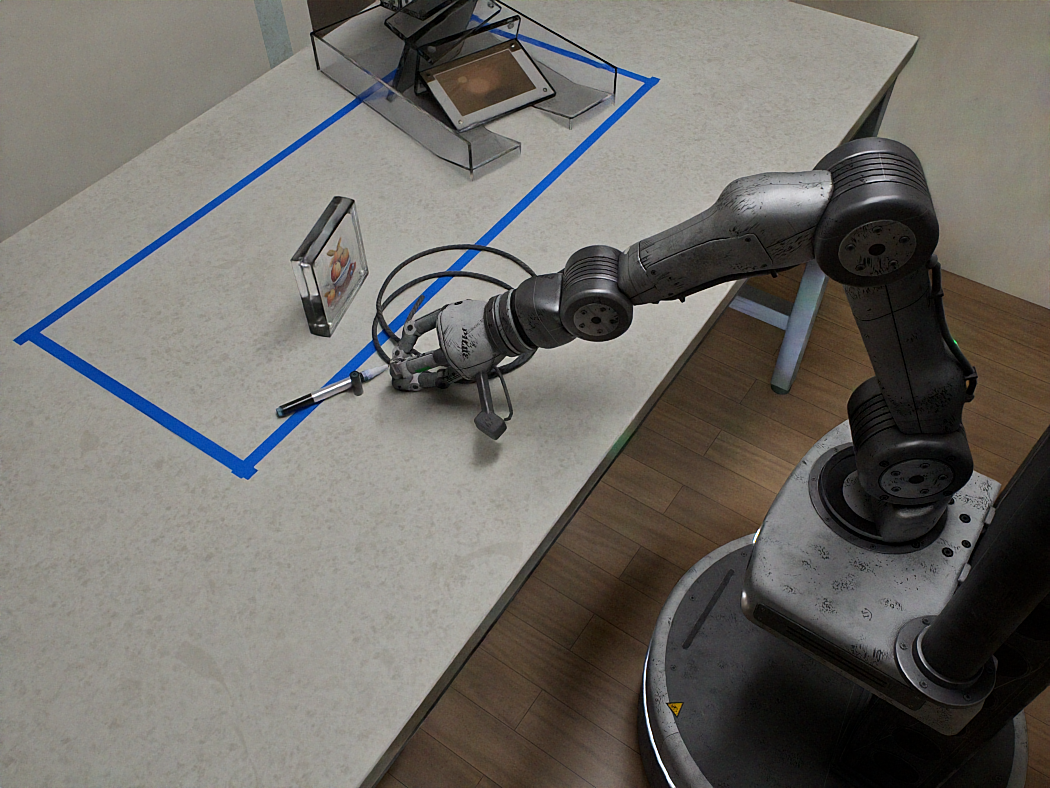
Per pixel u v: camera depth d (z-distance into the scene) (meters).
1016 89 1.833
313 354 0.961
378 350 0.957
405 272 1.041
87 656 0.749
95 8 1.151
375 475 0.861
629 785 1.436
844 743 1.231
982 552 0.907
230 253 1.064
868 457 0.876
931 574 0.932
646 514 1.753
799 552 0.949
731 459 1.835
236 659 0.746
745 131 1.209
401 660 0.743
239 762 0.694
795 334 1.804
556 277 0.815
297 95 1.275
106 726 0.712
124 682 0.735
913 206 0.655
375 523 0.827
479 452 0.877
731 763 1.222
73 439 0.892
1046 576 0.693
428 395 0.923
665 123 1.223
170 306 1.009
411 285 1.023
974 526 0.968
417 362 0.849
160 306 1.009
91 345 0.972
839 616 0.903
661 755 1.286
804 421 1.895
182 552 0.810
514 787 1.435
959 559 0.943
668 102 1.255
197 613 0.772
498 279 1.032
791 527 0.968
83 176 1.239
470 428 0.896
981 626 0.768
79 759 0.697
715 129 1.213
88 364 0.954
